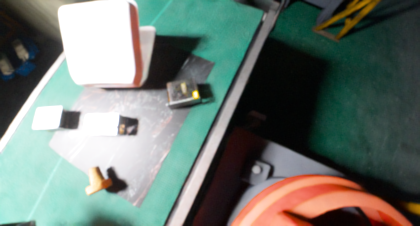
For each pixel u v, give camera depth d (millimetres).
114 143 325
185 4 444
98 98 355
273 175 494
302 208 222
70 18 252
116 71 290
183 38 406
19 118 345
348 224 327
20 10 942
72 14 250
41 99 356
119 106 350
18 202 283
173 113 345
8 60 1218
